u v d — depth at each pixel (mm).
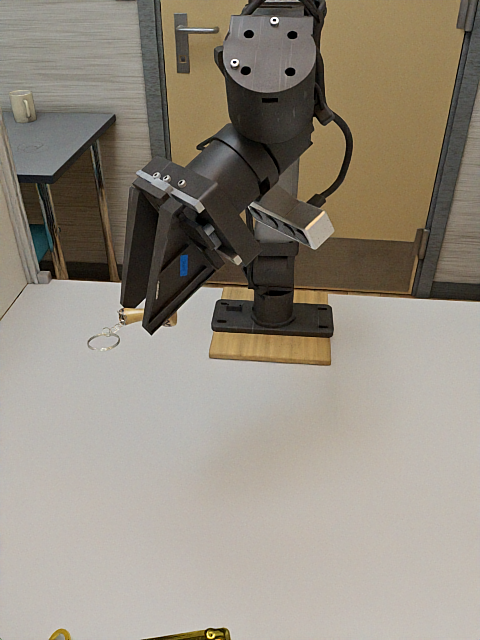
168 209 383
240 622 501
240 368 790
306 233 446
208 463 652
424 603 514
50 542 566
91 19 1813
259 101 349
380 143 1962
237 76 343
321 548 562
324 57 1813
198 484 628
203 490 621
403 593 523
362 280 2304
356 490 621
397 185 2047
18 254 933
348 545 565
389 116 1903
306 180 2073
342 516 593
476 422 704
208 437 685
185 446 673
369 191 2073
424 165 1992
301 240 461
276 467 647
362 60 1806
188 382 766
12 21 1839
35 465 648
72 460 654
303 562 550
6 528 579
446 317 892
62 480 631
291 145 421
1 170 848
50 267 2421
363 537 572
